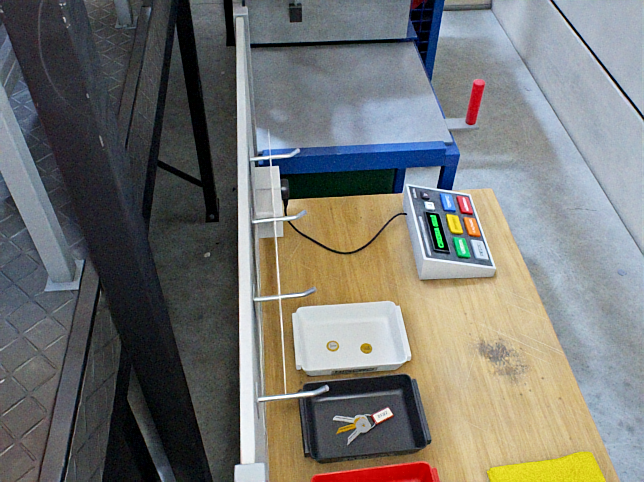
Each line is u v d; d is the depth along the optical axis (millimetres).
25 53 462
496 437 1006
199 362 2114
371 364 1052
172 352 793
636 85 2459
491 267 1222
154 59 1231
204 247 2484
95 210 582
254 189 1102
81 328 698
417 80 1581
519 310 1186
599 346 2180
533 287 1226
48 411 735
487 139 3002
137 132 1023
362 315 1157
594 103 2779
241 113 842
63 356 788
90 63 491
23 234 936
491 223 1349
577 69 2910
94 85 499
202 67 3422
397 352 1100
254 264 821
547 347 1128
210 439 1922
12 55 705
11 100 1179
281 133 1419
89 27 495
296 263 1261
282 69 1609
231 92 3255
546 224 2601
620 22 2542
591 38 2771
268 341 1129
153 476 1014
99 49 1314
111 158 543
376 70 1612
